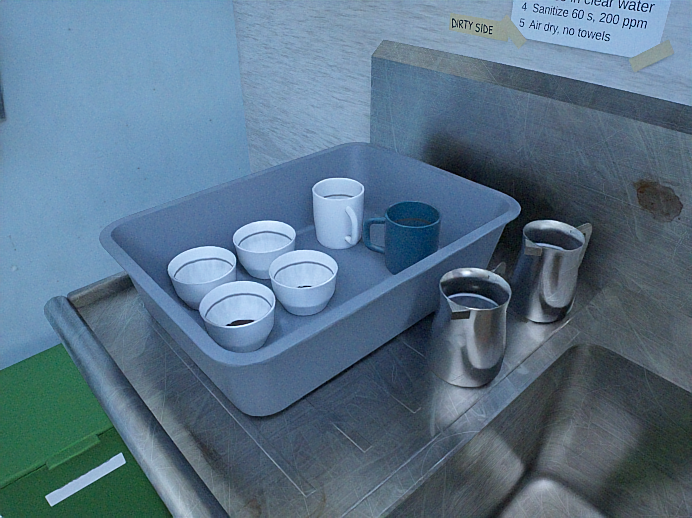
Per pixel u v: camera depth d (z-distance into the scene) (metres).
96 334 0.674
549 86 0.711
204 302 0.635
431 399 0.582
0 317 1.162
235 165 1.431
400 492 0.467
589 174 0.702
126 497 1.143
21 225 1.113
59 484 0.994
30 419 1.007
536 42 0.717
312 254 0.727
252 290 0.668
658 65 0.612
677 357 0.606
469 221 0.784
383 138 0.978
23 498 0.948
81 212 1.194
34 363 1.138
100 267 1.283
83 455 1.004
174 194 1.341
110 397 0.561
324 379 0.593
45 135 1.072
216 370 0.540
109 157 1.186
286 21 1.106
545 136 0.730
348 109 1.066
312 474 0.503
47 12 0.980
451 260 0.652
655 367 0.593
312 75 1.111
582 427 0.698
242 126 1.394
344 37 0.995
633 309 0.683
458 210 0.794
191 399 0.582
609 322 0.662
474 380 0.588
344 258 0.816
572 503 0.746
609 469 0.688
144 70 1.157
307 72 1.119
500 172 0.811
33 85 1.018
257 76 1.269
